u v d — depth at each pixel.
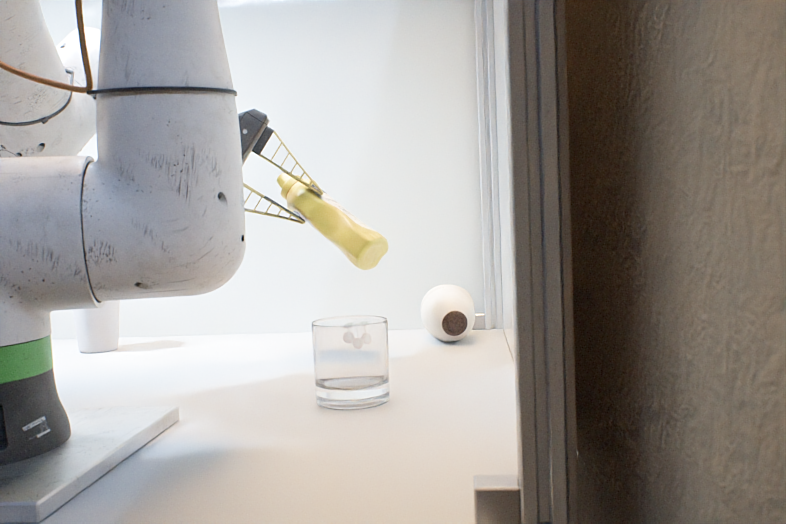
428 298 1.220
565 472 0.493
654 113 0.439
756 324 0.302
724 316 0.337
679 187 0.397
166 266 0.655
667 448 0.438
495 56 1.253
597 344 0.642
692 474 0.392
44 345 0.680
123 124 0.636
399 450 0.674
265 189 1.373
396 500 0.558
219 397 0.904
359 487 0.587
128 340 1.375
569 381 0.488
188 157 0.643
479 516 0.501
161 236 0.645
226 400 0.888
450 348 1.162
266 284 1.385
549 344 0.488
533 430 0.493
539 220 0.489
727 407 0.338
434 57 1.329
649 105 0.450
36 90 0.850
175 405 0.874
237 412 0.831
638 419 0.506
